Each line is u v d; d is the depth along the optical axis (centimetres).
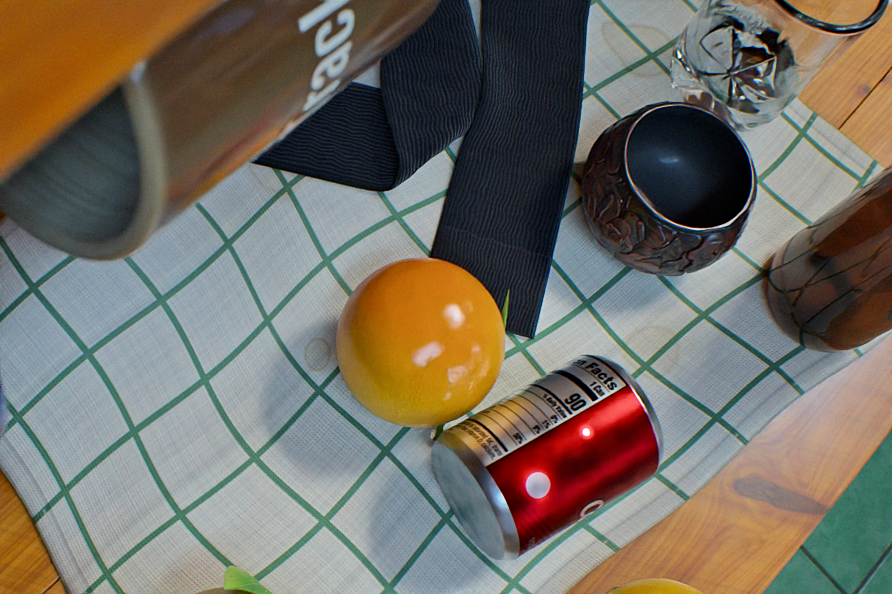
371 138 52.6
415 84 52.4
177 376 50.1
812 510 48.9
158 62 14.8
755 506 48.9
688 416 49.8
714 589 48.0
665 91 53.8
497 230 51.5
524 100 53.0
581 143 53.0
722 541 48.5
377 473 49.1
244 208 52.0
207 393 49.9
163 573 48.0
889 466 141.0
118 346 50.4
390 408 44.6
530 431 42.9
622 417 42.9
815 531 138.9
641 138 51.1
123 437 49.4
